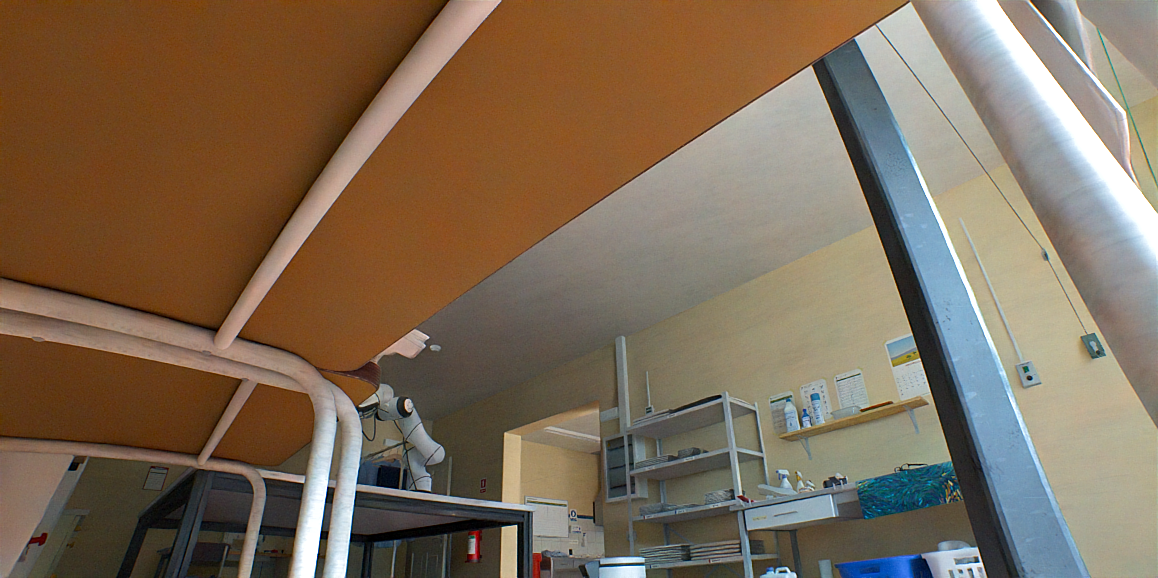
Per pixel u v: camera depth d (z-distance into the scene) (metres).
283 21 0.242
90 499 4.599
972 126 2.980
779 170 3.314
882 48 2.512
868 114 0.417
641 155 0.342
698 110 0.310
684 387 4.636
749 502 3.008
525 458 8.633
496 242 0.419
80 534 4.477
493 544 5.763
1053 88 0.159
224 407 0.757
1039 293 2.911
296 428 0.860
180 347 0.546
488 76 0.282
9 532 0.859
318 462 0.555
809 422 3.602
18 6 0.230
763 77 0.290
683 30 0.263
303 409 0.770
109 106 0.278
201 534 5.092
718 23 0.259
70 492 1.799
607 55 0.275
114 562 4.560
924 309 0.333
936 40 0.198
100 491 4.664
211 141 0.306
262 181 0.341
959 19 0.185
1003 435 0.284
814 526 3.429
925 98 2.795
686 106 0.308
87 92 0.269
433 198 0.369
